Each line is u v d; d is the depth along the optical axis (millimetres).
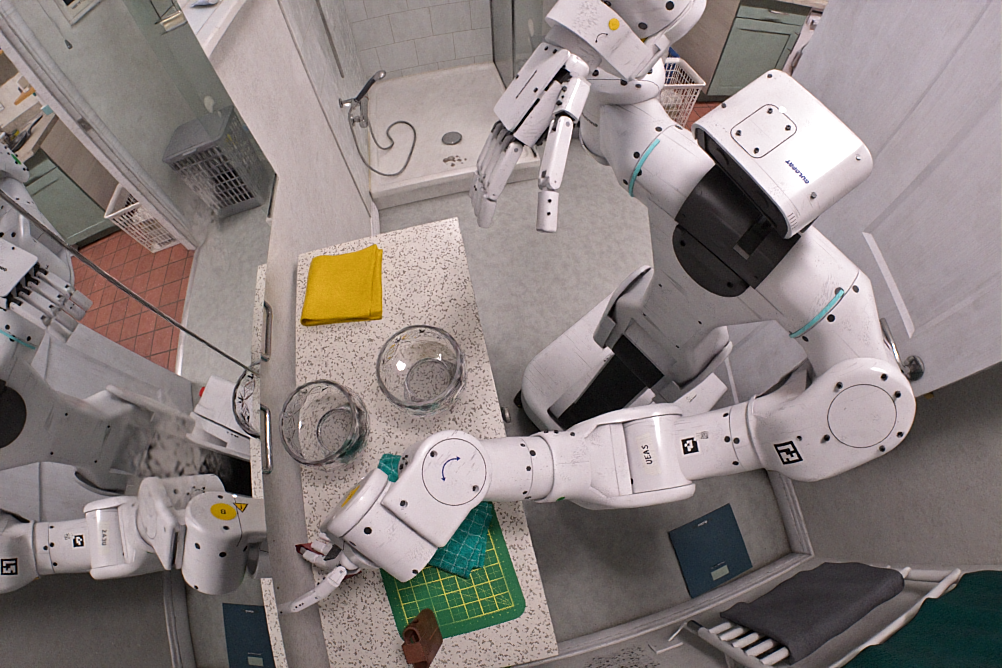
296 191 953
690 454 443
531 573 581
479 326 775
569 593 1247
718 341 612
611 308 765
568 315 1726
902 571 597
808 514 1172
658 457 452
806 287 320
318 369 742
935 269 513
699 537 1288
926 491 683
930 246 520
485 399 713
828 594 672
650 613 1198
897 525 772
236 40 649
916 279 561
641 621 1155
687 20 255
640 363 763
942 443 642
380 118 2205
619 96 395
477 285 1800
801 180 239
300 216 961
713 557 1250
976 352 429
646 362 753
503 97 346
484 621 545
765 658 566
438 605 557
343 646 523
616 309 702
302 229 963
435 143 2075
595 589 1250
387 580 574
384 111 2236
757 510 1334
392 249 861
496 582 574
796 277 324
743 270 360
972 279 435
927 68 438
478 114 2181
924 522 681
